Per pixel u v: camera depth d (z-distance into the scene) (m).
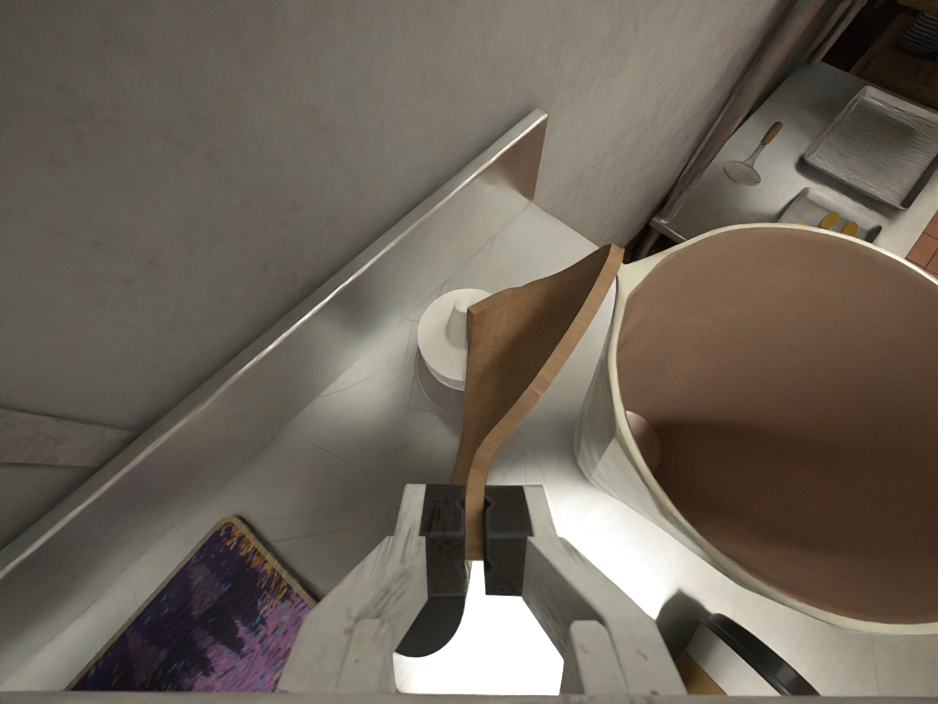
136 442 0.224
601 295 0.095
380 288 0.291
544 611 0.073
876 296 0.150
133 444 0.224
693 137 0.896
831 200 1.141
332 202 0.224
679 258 0.152
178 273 0.183
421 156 0.254
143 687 0.260
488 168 0.292
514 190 0.349
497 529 0.076
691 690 0.215
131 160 0.141
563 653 0.070
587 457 0.231
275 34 0.148
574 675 0.054
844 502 0.158
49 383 0.172
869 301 0.152
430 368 0.165
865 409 0.164
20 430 0.174
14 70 0.108
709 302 0.186
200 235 0.178
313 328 0.261
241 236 0.195
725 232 0.148
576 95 0.354
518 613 0.268
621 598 0.061
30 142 0.119
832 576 0.127
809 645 0.254
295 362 0.272
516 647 0.261
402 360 0.341
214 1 0.129
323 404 0.330
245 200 0.184
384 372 0.338
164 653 0.266
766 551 0.150
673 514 0.113
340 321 0.280
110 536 0.247
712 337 0.208
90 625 0.278
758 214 1.161
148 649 0.268
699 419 0.254
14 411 0.168
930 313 0.139
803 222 1.128
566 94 0.340
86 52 0.115
